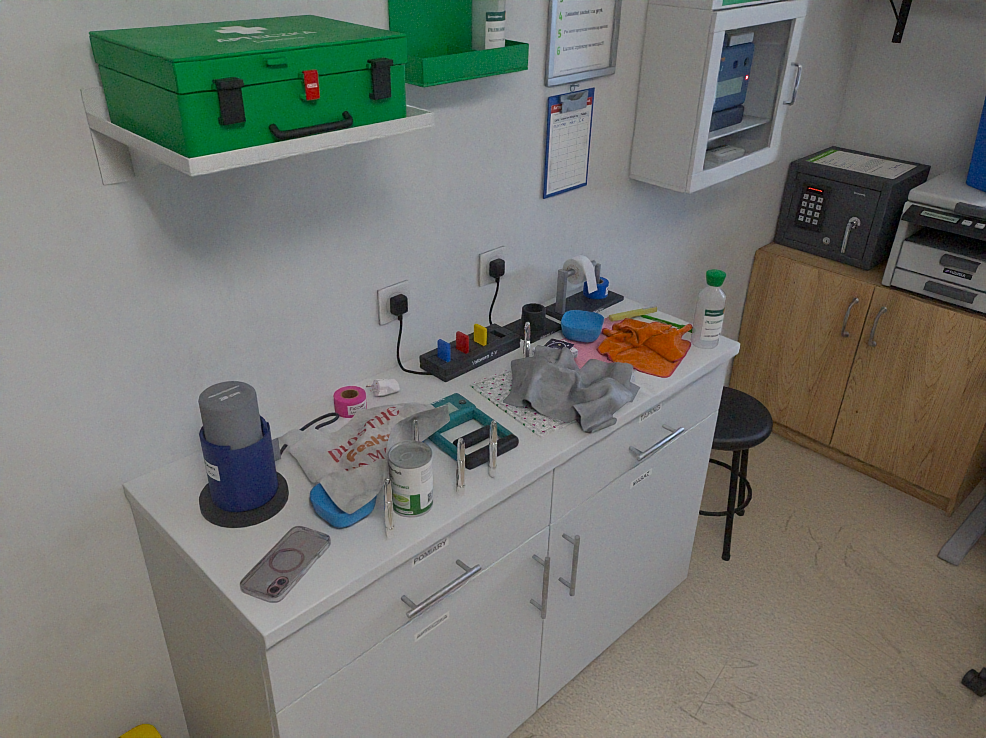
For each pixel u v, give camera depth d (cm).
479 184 182.1
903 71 280.9
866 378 279.9
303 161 148.0
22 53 111.6
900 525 274.5
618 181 219.0
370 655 141.2
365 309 172.0
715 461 274.5
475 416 164.4
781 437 317.4
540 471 154.3
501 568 161.5
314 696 134.4
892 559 260.4
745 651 227.2
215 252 142.5
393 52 120.0
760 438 238.8
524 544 164.4
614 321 205.2
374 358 179.3
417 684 155.5
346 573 128.3
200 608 139.2
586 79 194.3
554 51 181.3
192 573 135.3
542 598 170.8
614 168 215.5
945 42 269.4
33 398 130.0
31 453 133.2
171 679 173.1
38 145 117.0
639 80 208.9
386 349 180.9
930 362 262.7
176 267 138.4
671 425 192.2
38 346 127.5
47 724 155.5
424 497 138.9
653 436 187.6
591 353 190.6
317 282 160.5
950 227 240.7
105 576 151.9
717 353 192.8
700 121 200.4
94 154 122.6
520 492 155.8
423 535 136.1
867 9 282.4
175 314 141.6
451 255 184.3
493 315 203.0
